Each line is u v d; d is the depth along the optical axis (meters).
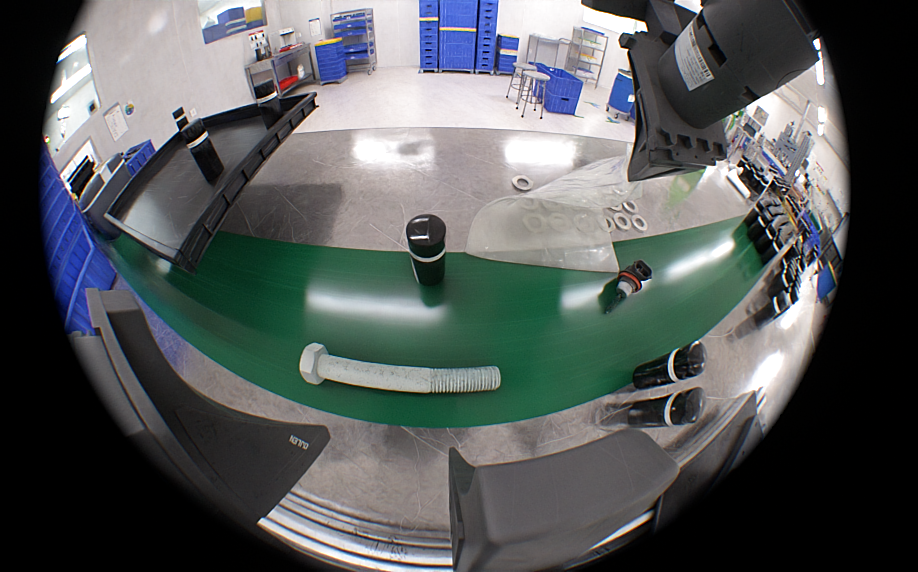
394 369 0.128
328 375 0.116
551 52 3.753
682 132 0.087
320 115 2.422
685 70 0.066
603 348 0.142
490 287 0.200
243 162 0.167
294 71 3.540
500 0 3.151
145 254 0.153
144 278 0.125
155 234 0.109
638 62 0.103
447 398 0.126
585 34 3.394
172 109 1.215
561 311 0.177
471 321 0.175
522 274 0.209
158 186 0.166
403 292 0.195
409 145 0.377
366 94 2.882
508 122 2.262
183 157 0.222
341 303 0.181
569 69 3.951
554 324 0.168
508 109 2.525
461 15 3.024
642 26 2.966
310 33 3.093
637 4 0.094
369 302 0.185
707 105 0.063
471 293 0.195
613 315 0.165
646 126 0.110
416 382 0.120
